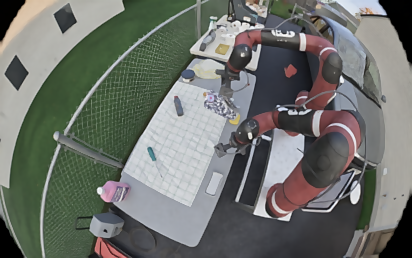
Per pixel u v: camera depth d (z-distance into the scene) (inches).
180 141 36.63
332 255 30.17
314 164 8.18
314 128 12.94
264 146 66.16
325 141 7.42
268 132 69.39
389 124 37.10
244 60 19.96
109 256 36.19
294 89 83.57
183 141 36.63
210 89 42.68
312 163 8.41
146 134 37.41
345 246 29.25
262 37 19.20
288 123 17.56
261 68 91.01
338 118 8.35
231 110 39.81
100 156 42.82
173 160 34.47
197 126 38.46
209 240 47.73
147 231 48.21
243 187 58.03
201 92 43.48
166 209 29.26
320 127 11.97
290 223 48.49
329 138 7.12
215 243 47.01
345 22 52.15
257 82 84.46
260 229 48.90
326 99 16.05
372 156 30.05
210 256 43.96
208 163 34.21
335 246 33.40
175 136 37.21
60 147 24.36
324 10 61.38
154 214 28.55
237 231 49.26
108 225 36.95
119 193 26.02
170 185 31.80
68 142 26.86
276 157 34.63
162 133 37.57
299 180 10.04
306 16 80.93
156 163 34.06
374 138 30.60
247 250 44.51
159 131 37.82
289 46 17.77
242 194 56.68
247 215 52.37
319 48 13.56
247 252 44.00
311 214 48.80
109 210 47.31
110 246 39.26
